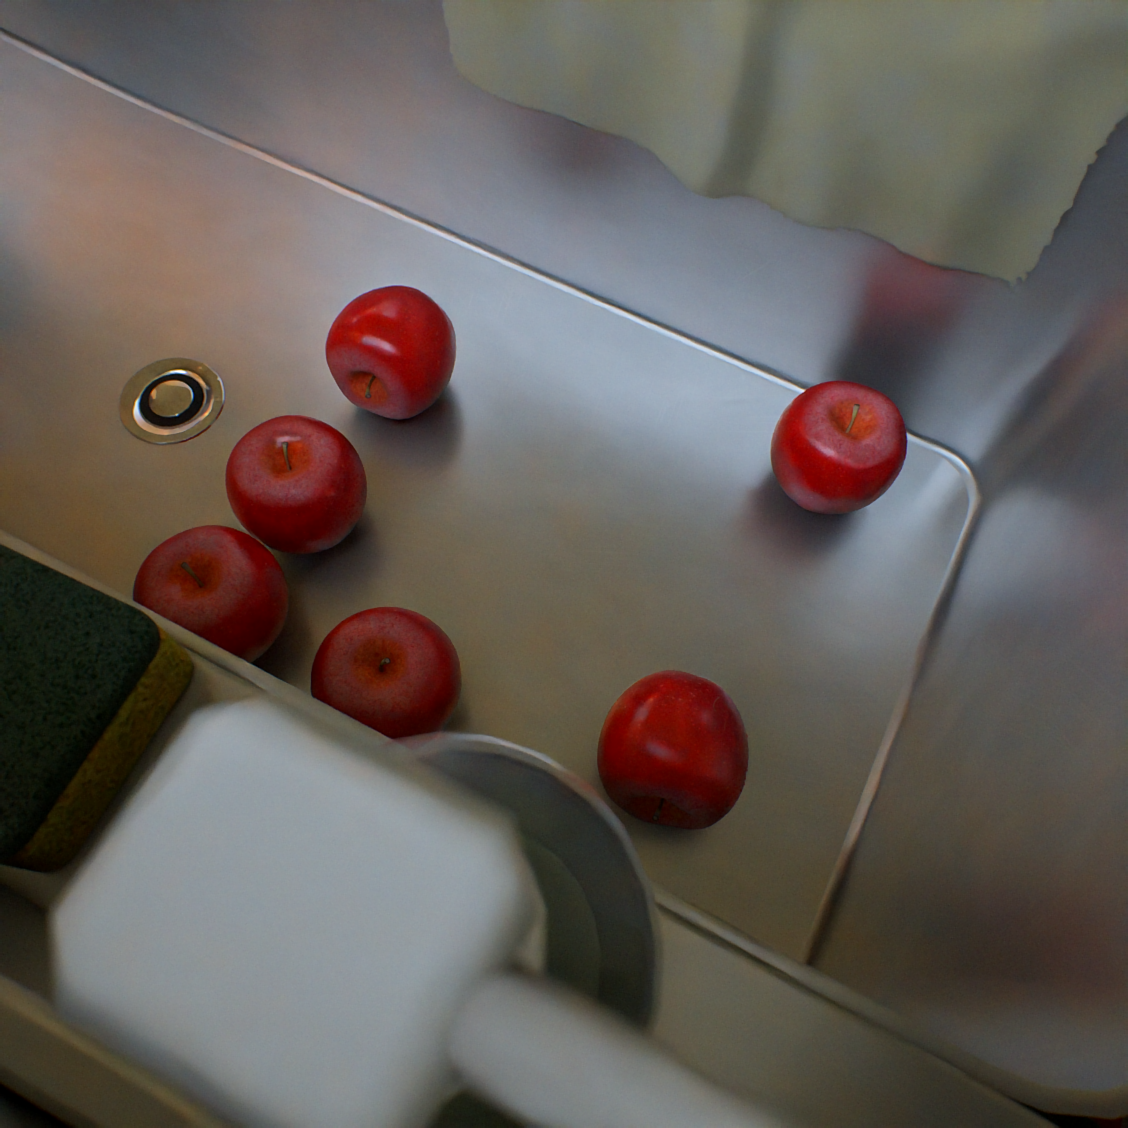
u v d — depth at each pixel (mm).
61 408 659
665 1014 223
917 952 394
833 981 228
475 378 682
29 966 173
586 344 699
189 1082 52
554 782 179
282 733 58
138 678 225
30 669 220
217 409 662
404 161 693
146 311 697
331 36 627
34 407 659
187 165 758
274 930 52
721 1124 52
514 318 706
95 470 640
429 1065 52
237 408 664
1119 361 509
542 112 595
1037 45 422
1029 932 315
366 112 670
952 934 370
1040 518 514
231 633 523
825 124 510
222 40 681
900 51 456
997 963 325
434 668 511
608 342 700
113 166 754
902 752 550
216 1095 51
